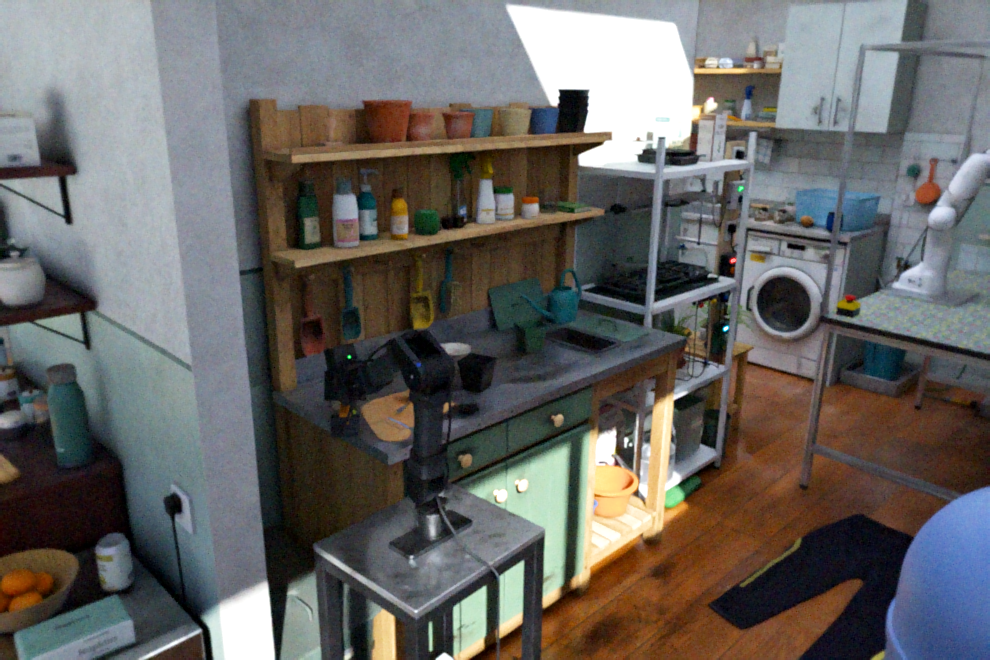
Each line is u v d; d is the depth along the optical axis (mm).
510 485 2239
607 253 3302
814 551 2930
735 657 2397
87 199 1638
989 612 1188
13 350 2441
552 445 2341
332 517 2185
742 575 2799
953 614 1233
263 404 2272
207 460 1468
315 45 2133
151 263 1452
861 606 2624
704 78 5353
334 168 2226
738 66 5067
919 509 3251
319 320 2238
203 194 1348
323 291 2293
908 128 4505
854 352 4745
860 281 4545
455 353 2542
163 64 1253
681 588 2723
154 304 1485
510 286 2856
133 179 1430
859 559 2884
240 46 1987
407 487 1636
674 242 3658
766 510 3229
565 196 2930
